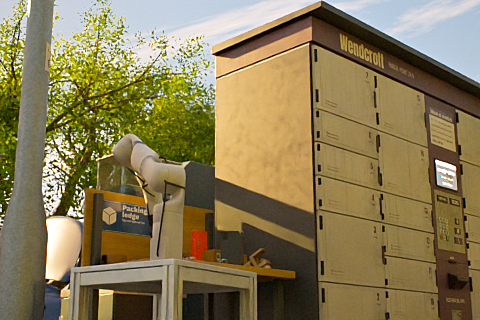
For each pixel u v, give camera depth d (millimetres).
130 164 2594
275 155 3143
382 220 3234
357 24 3232
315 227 2919
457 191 3768
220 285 2069
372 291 3080
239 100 3376
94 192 2875
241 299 2206
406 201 3403
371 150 3269
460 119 3944
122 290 2228
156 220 2176
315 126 3023
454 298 3557
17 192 2276
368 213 3161
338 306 2898
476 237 3829
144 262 1952
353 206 3092
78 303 2055
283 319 2863
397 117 3480
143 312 3353
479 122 4101
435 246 3502
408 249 3338
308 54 3105
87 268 2063
